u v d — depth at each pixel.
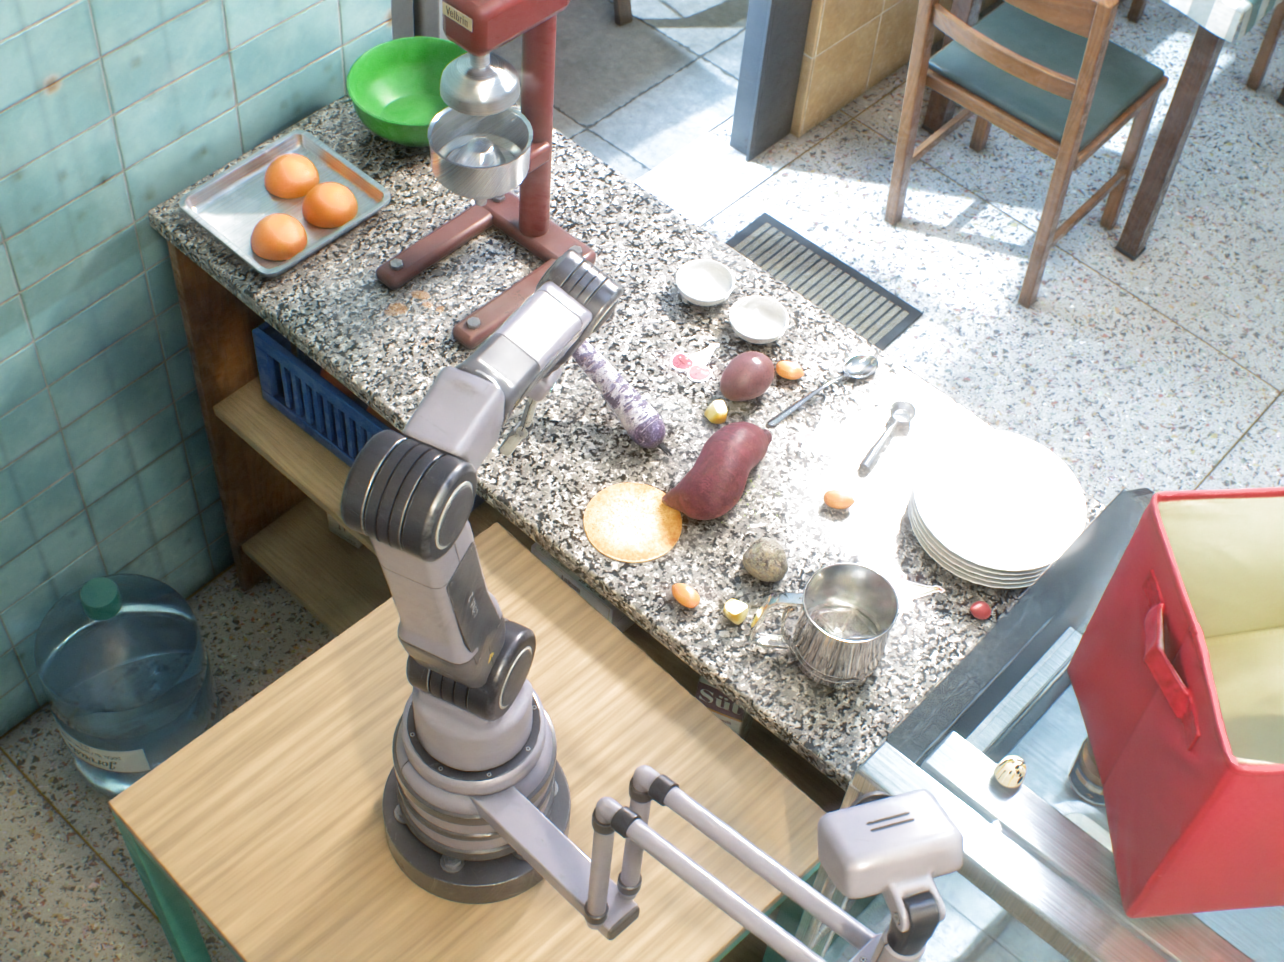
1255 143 4.126
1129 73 3.503
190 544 2.976
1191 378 3.610
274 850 1.826
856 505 2.117
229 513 2.897
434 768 1.660
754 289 2.331
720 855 1.868
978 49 3.248
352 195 2.350
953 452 2.114
